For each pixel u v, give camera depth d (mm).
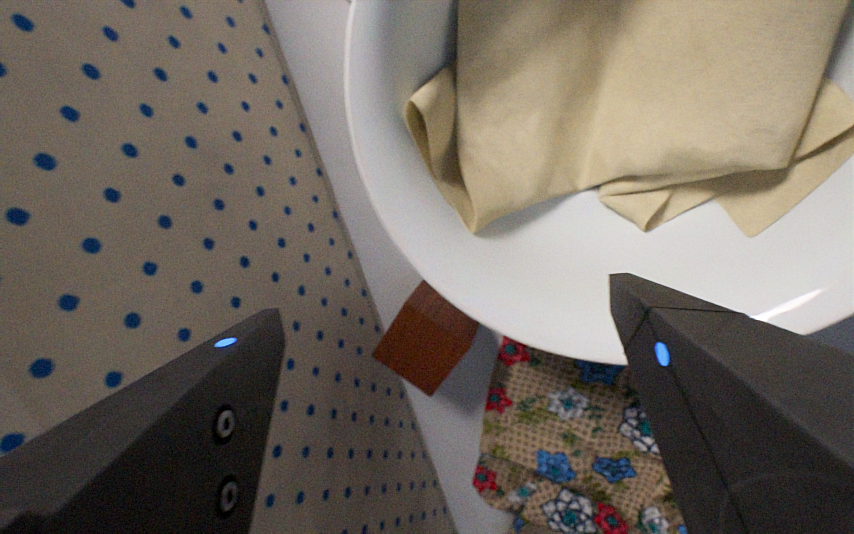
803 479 51
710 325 78
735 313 81
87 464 62
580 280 234
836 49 183
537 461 374
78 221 179
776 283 181
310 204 330
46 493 57
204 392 84
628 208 244
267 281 273
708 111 194
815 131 185
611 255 246
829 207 178
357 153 205
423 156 225
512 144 244
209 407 85
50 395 160
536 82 231
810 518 51
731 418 64
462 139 237
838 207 174
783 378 60
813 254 175
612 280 110
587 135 255
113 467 62
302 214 318
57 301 168
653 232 244
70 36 190
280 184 301
